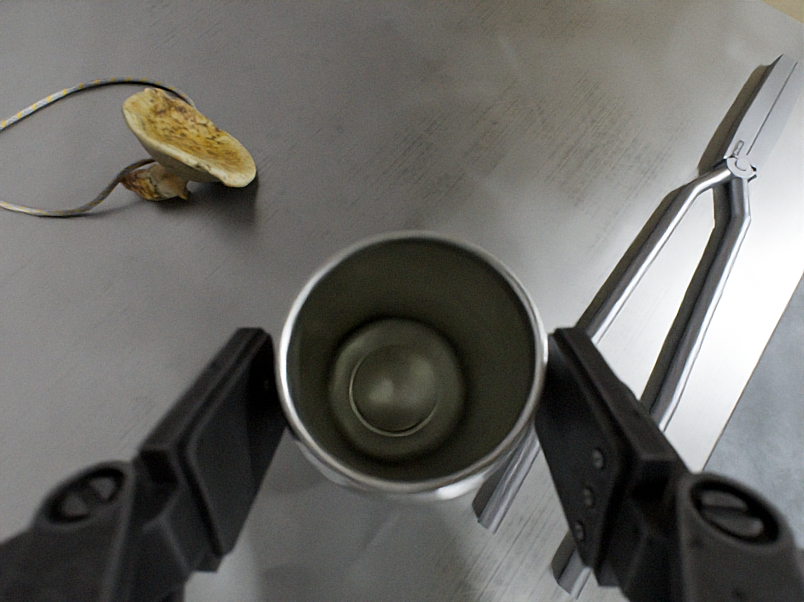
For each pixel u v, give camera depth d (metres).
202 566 0.073
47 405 0.181
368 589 0.166
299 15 0.257
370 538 0.171
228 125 0.230
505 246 0.215
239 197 0.216
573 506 0.076
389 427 0.179
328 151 0.228
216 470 0.070
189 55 0.243
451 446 0.157
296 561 0.168
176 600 0.064
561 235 0.219
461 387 0.186
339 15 0.258
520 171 0.230
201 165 0.176
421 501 0.086
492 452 0.077
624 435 0.060
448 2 0.266
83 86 0.230
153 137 0.170
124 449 0.177
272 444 0.096
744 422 1.038
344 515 0.174
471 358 0.166
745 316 0.210
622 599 0.169
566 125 0.241
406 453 0.177
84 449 0.176
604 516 0.063
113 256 0.203
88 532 0.051
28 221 0.207
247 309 0.198
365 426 0.184
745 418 1.041
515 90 0.247
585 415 0.070
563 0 0.272
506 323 0.117
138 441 0.178
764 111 0.240
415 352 0.189
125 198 0.213
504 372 0.127
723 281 0.205
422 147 0.231
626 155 0.236
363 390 0.182
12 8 0.247
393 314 0.185
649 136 0.241
